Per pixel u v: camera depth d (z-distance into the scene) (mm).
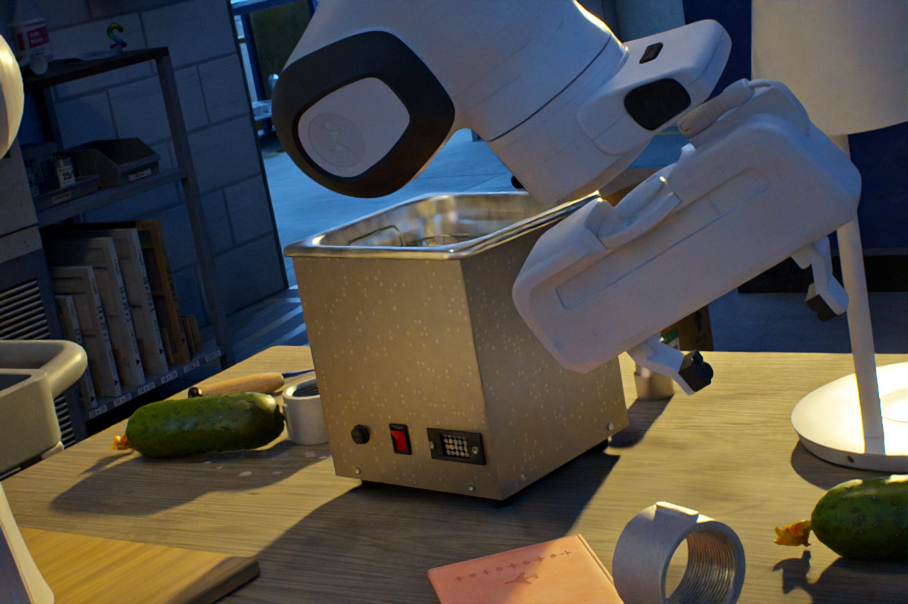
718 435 1226
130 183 4446
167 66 4479
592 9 7464
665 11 7404
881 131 4293
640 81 847
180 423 1372
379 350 1176
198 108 5350
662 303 928
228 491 1293
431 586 1052
